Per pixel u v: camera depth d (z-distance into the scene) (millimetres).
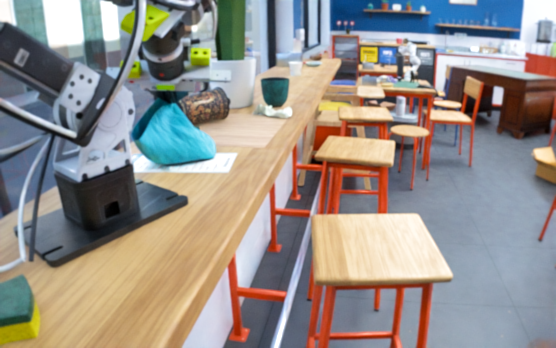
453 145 4261
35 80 373
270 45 2862
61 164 463
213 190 598
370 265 900
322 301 1901
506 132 4802
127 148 477
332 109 3594
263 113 1068
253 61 1124
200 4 517
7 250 431
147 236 469
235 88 1121
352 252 955
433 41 6303
